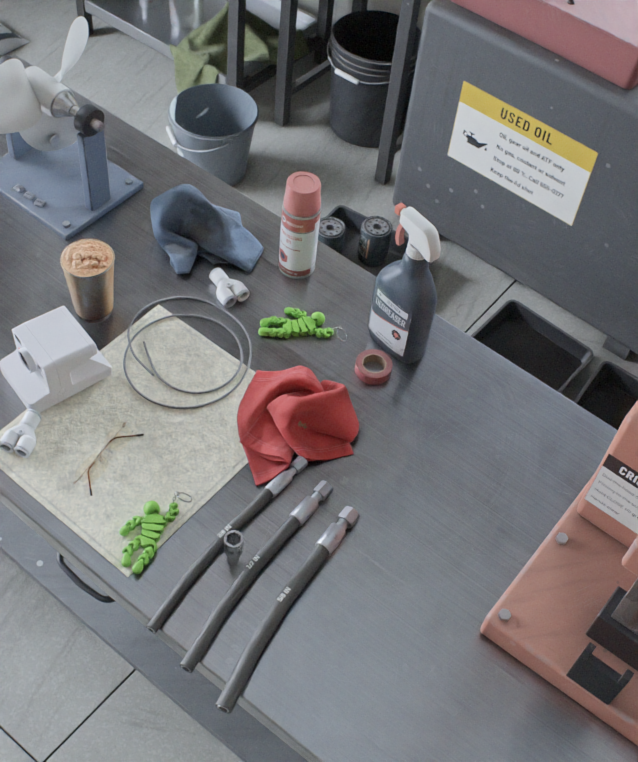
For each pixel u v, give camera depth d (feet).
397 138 10.595
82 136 5.672
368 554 4.940
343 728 4.405
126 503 4.976
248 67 11.252
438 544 5.008
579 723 4.507
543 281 9.744
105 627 6.902
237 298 5.804
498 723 4.478
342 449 5.283
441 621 4.759
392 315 5.477
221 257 5.963
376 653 4.633
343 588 4.818
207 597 4.723
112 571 4.758
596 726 4.504
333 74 10.890
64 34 12.218
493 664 4.649
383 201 10.838
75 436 5.183
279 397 5.305
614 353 9.810
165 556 4.830
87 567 4.762
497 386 5.645
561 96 8.293
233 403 5.400
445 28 8.613
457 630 4.738
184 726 7.270
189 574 4.727
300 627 4.677
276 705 4.441
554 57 8.245
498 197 9.448
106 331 5.627
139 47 12.164
